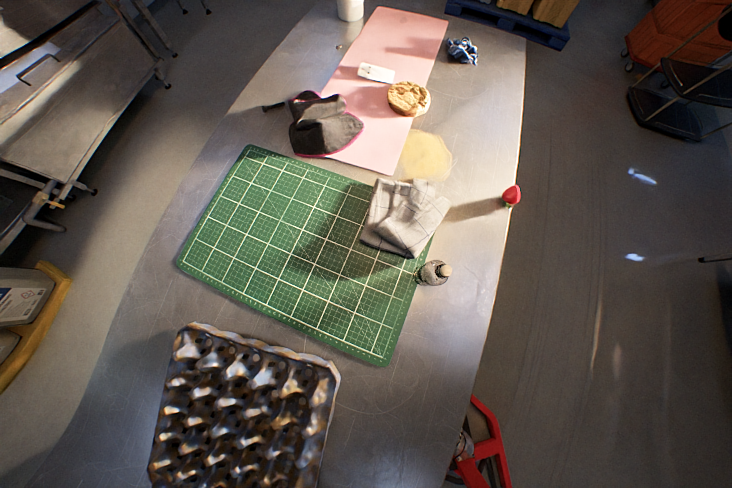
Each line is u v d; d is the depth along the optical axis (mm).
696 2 1275
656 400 1014
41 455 922
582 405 1032
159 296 394
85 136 1207
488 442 932
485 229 435
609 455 943
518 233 1320
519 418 1029
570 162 1475
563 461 949
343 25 622
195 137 1530
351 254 419
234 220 438
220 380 351
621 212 1366
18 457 921
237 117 517
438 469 317
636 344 1114
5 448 933
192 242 424
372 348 372
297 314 388
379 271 410
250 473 311
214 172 472
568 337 1143
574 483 911
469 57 549
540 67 1766
